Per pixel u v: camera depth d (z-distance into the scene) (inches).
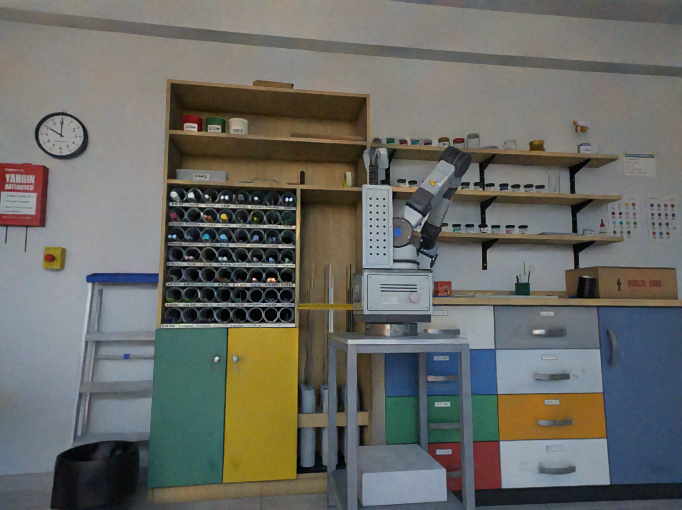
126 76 100.99
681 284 114.96
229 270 93.53
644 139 117.94
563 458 80.98
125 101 100.37
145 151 99.82
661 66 116.05
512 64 114.01
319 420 86.38
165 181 86.92
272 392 84.79
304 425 85.90
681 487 86.44
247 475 82.66
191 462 81.57
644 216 115.59
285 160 103.09
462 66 112.94
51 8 95.83
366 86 108.80
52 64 99.05
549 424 79.88
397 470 60.84
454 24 108.77
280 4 103.09
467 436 59.35
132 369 94.72
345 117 104.41
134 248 97.32
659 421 84.29
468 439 59.33
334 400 73.44
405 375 78.56
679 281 114.97
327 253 102.17
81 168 97.56
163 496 82.17
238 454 82.81
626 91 118.70
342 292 101.70
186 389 82.73
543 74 115.88
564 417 81.82
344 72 108.38
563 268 110.99
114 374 94.14
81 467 69.28
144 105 100.86
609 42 114.20
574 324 84.02
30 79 98.08
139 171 99.18
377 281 64.35
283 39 103.43
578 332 83.96
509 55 110.03
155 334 83.03
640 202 115.85
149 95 101.25
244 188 90.83
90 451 78.47
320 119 105.30
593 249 112.65
